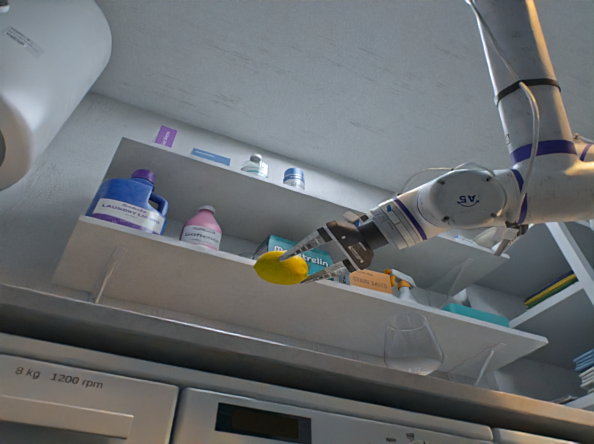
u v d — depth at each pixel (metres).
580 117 1.953
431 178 2.185
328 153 2.084
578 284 1.462
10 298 0.519
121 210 1.165
